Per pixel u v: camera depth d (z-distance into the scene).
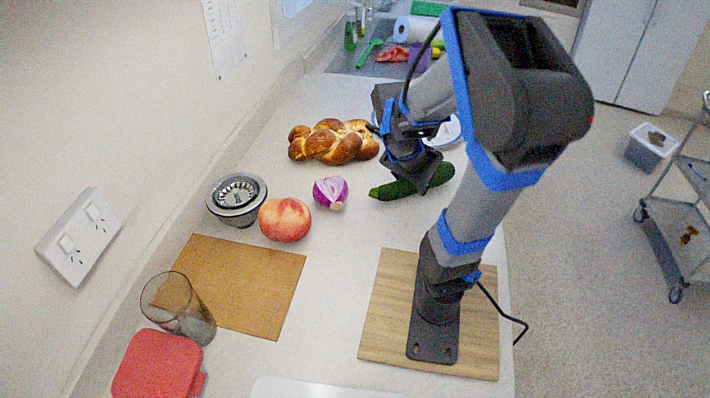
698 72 2.637
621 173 2.272
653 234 1.839
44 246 0.324
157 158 0.542
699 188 1.404
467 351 0.489
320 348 0.502
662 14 2.303
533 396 1.223
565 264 1.694
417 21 1.383
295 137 0.801
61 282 0.367
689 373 1.202
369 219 0.689
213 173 0.698
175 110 0.567
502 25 0.274
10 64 0.259
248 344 0.501
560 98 0.229
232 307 0.541
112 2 0.371
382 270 0.595
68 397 0.353
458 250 0.392
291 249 0.634
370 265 0.612
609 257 1.719
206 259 0.607
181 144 0.604
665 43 2.460
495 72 0.232
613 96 2.976
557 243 1.797
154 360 0.389
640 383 1.206
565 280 1.622
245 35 0.756
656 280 1.593
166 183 0.578
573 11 2.623
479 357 0.482
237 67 0.754
